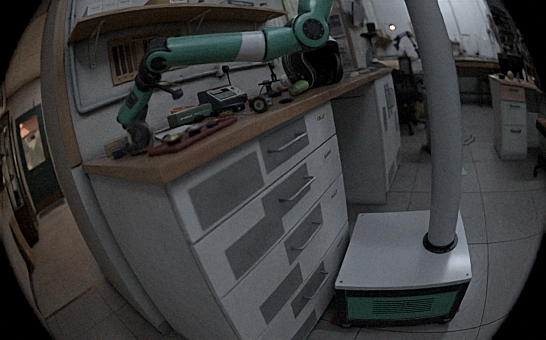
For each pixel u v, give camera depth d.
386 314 0.767
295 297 0.746
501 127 1.603
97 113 0.824
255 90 1.576
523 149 1.426
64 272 1.541
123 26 0.824
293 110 0.700
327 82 1.139
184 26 1.132
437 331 0.672
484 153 1.925
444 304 0.650
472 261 0.926
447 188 0.696
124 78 0.904
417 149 2.500
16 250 1.174
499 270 0.737
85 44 0.728
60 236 2.302
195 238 0.464
